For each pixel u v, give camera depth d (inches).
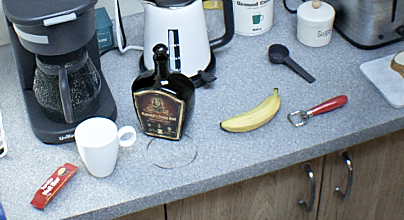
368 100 57.61
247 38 67.04
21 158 56.33
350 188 58.22
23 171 55.04
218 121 57.67
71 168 54.31
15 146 57.61
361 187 61.66
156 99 54.15
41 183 53.75
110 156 52.10
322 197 60.68
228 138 55.83
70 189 52.92
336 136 54.52
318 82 60.38
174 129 55.24
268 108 56.38
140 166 54.27
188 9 58.26
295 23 68.27
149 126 56.10
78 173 54.29
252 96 59.84
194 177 52.66
